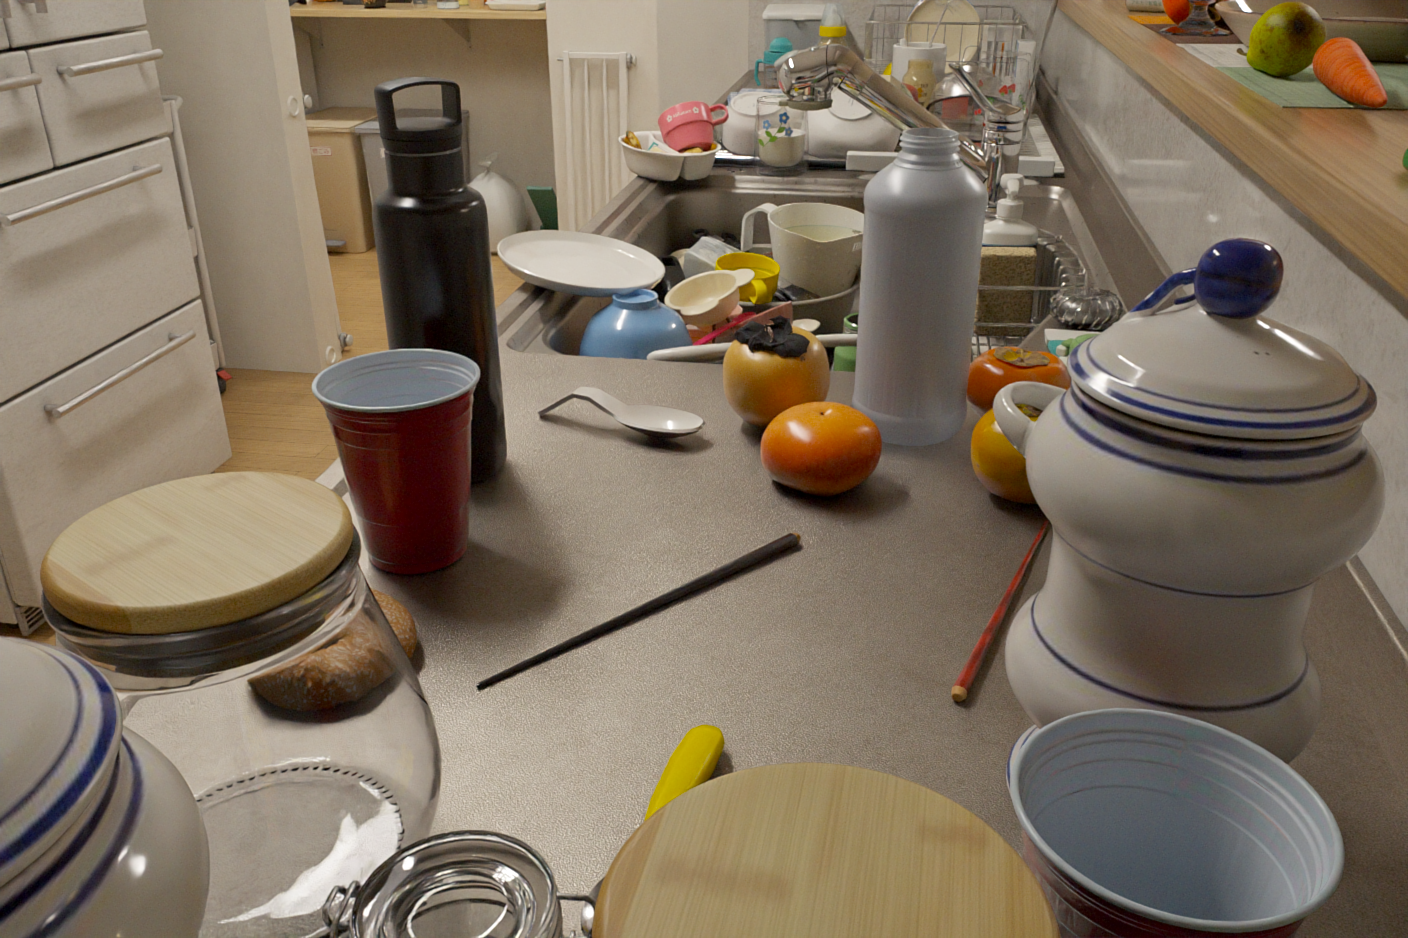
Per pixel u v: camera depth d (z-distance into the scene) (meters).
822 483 0.777
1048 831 0.403
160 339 2.381
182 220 2.425
